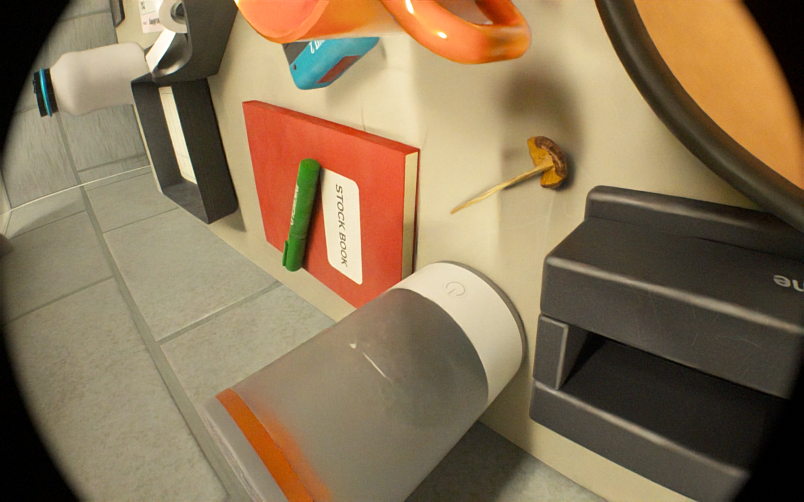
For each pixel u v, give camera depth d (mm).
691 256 107
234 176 440
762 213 107
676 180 129
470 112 182
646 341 102
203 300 440
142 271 510
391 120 222
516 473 240
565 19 135
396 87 209
